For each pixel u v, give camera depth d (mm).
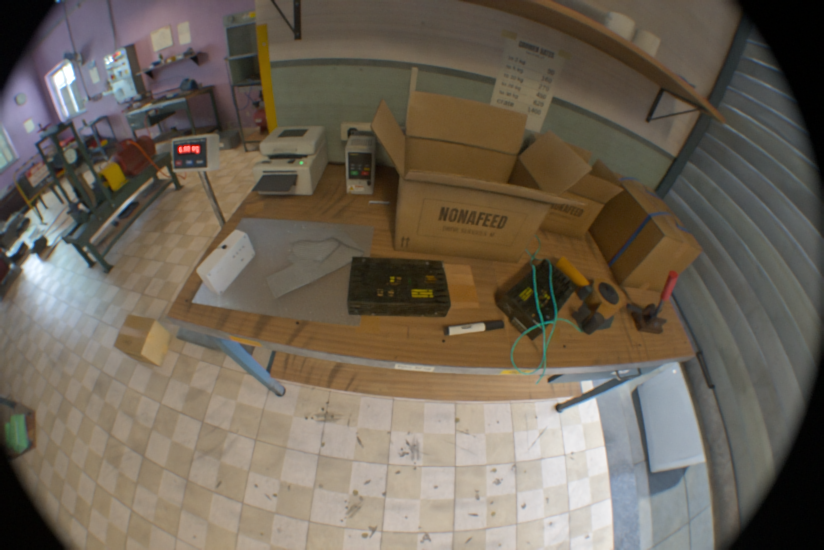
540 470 907
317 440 960
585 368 471
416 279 533
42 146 1921
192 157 805
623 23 325
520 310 499
